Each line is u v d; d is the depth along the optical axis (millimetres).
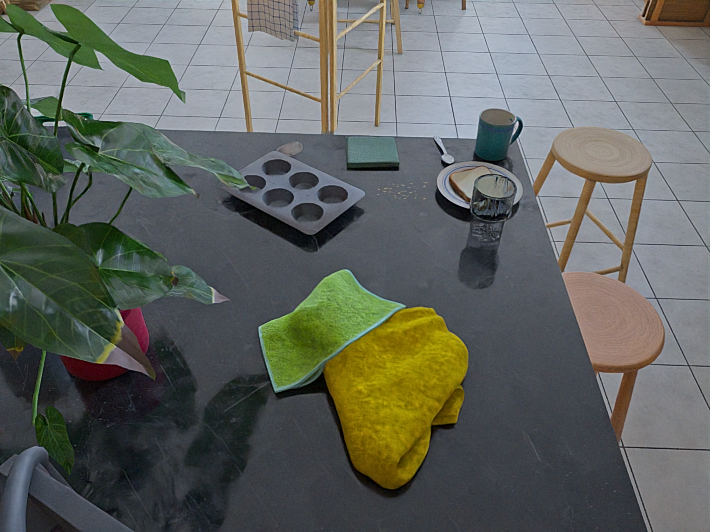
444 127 3292
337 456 822
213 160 878
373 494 783
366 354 903
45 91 3523
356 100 3506
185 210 1224
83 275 579
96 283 586
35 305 541
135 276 665
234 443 834
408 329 953
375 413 821
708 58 4036
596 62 3957
